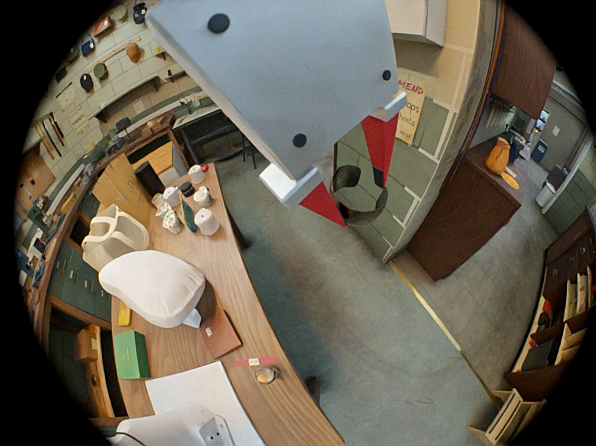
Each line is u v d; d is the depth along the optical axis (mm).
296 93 54
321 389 789
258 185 1940
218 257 536
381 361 868
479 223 692
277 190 93
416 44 377
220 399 269
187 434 137
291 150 70
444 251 989
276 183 95
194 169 765
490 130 770
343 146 1135
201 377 300
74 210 724
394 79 72
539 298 766
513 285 973
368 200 1164
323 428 237
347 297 1159
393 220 1016
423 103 518
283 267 1325
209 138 2364
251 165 2214
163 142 1964
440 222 949
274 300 1169
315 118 66
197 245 568
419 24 241
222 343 357
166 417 145
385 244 1188
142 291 275
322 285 1225
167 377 280
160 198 680
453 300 1039
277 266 1332
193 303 347
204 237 589
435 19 219
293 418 256
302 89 54
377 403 693
